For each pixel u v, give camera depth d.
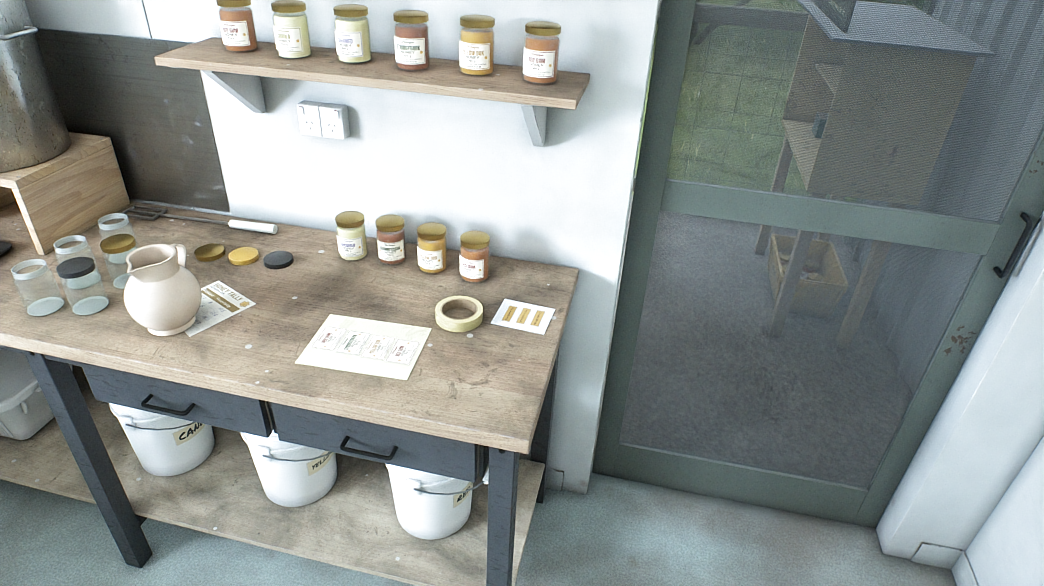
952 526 1.803
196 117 1.647
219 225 1.732
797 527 1.993
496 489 1.261
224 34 1.374
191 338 1.324
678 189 1.559
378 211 1.678
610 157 1.462
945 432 1.674
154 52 1.575
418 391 1.220
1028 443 1.607
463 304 1.449
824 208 1.503
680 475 2.054
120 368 1.279
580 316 1.709
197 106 1.629
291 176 1.681
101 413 2.018
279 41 1.343
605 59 1.352
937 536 1.835
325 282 1.520
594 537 1.937
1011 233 1.436
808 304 1.653
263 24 1.479
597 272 1.627
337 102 1.541
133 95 1.654
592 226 1.563
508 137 1.491
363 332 1.362
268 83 1.555
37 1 1.576
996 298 1.522
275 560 1.827
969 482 1.711
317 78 1.292
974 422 1.611
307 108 1.529
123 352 1.277
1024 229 1.387
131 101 1.666
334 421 1.241
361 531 1.705
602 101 1.400
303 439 1.291
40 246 1.554
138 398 1.345
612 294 1.652
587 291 1.664
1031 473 1.605
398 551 1.660
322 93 1.537
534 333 1.387
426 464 1.246
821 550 1.926
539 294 1.515
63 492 1.763
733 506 2.052
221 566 1.802
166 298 1.265
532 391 1.233
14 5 1.418
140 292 1.254
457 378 1.256
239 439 1.955
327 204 1.702
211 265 1.562
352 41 1.320
